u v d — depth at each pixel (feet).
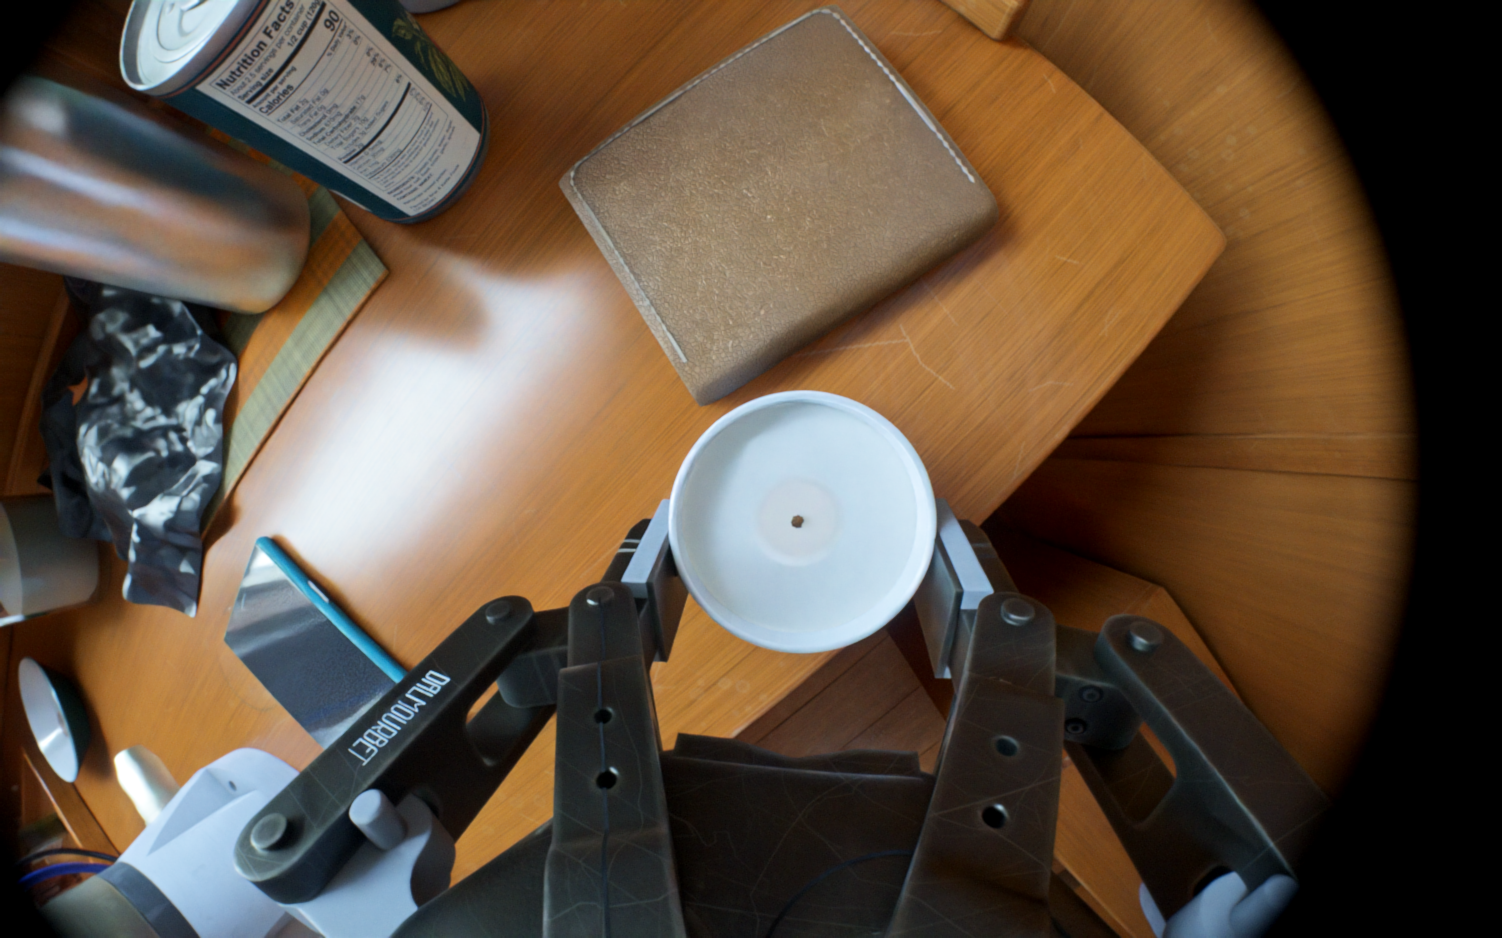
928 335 0.479
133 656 0.809
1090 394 0.448
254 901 0.531
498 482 0.589
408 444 0.612
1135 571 1.713
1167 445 1.018
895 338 0.487
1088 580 1.873
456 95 0.477
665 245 0.470
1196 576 1.303
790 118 0.436
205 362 0.646
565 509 0.573
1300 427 0.629
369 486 0.630
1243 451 0.788
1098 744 0.205
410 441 0.611
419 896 0.168
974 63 0.442
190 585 0.716
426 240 0.588
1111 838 1.542
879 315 0.488
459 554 0.608
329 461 0.643
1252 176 0.448
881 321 0.488
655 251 0.473
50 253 0.332
